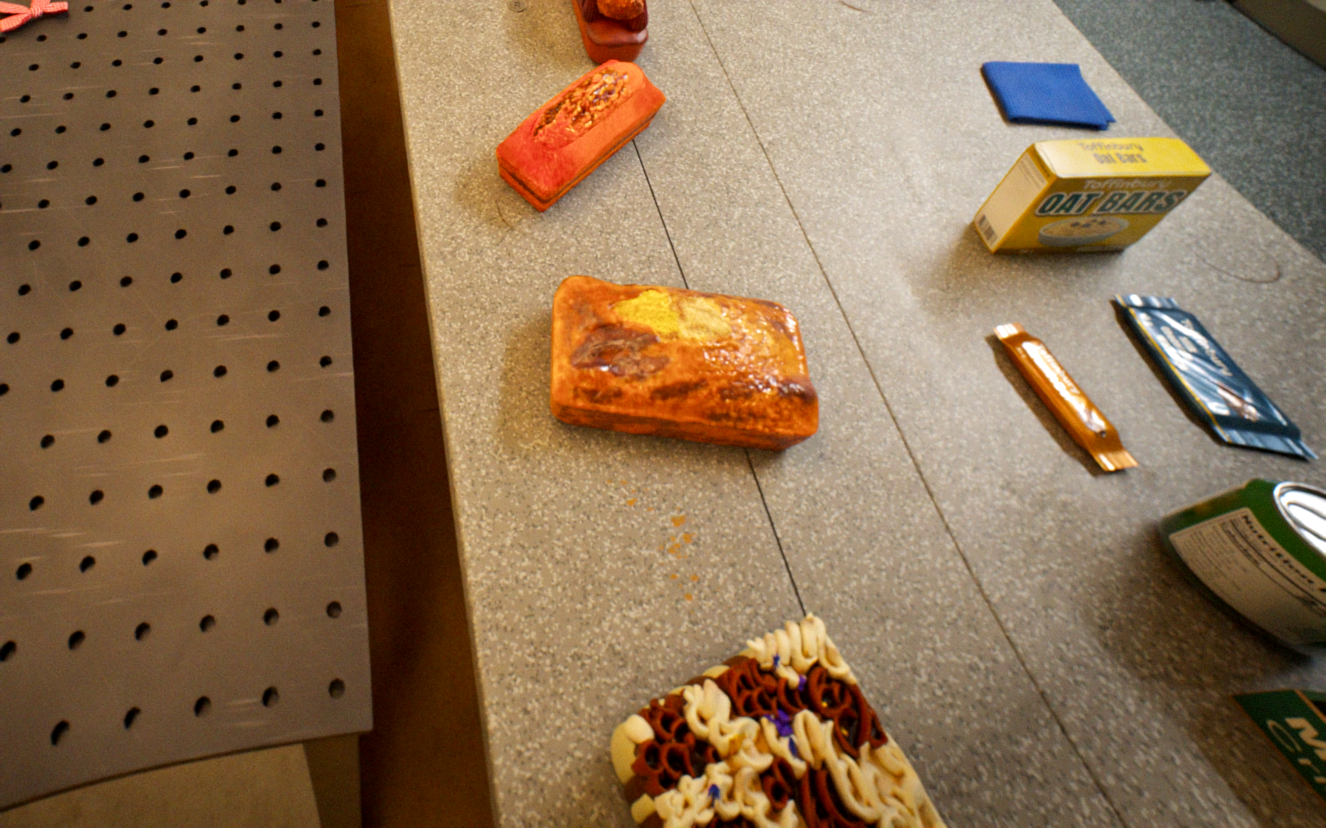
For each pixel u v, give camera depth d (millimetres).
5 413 838
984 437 817
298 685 699
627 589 720
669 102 1091
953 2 1240
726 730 593
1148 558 763
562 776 639
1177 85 2406
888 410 832
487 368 846
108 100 1111
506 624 700
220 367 882
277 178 1036
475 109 1071
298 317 916
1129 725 695
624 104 982
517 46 1149
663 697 631
